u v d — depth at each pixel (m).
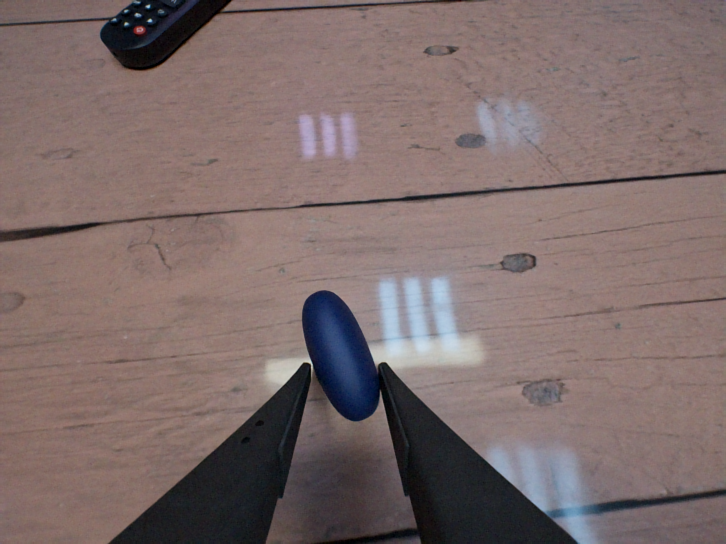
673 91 0.241
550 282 0.182
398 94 0.237
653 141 0.222
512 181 0.208
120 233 0.192
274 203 0.200
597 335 0.171
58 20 0.267
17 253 0.186
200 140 0.219
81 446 0.149
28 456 0.147
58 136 0.220
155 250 0.188
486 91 0.239
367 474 0.146
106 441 0.150
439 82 0.242
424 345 0.168
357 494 0.143
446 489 0.062
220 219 0.196
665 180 0.209
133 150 0.215
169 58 0.250
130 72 0.244
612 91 0.240
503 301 0.177
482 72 0.247
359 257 0.187
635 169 0.213
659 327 0.173
